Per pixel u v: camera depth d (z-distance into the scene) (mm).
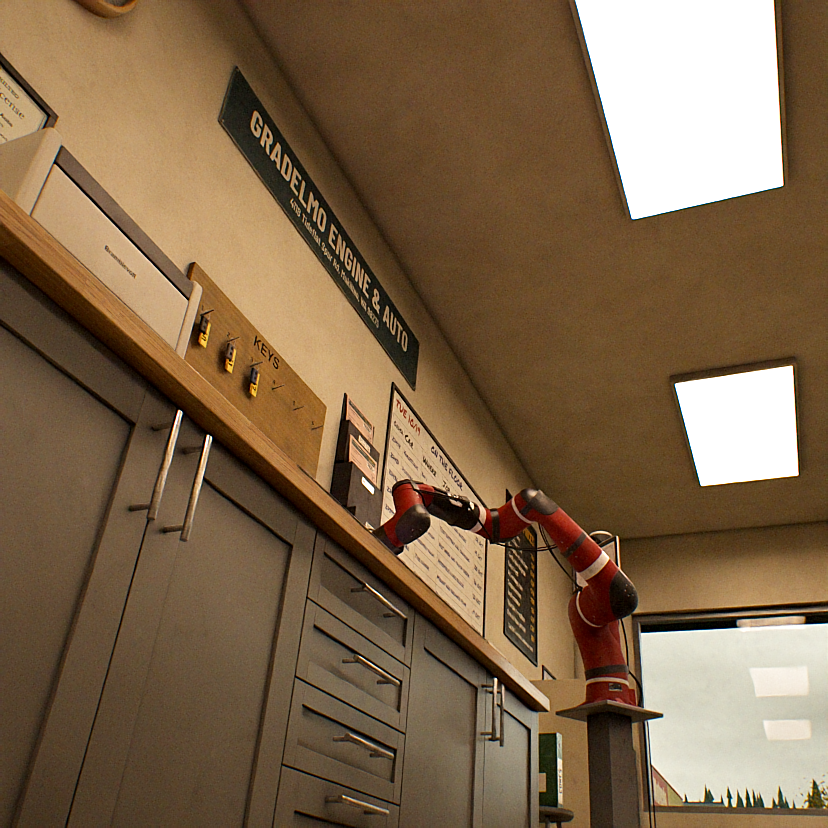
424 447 3602
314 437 2656
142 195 2050
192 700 1193
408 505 2394
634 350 4078
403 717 1825
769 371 4083
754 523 5645
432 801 1924
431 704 2001
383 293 3407
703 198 3165
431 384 3809
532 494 2606
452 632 2126
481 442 4406
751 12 2524
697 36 2603
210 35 2456
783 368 4054
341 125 3035
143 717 1097
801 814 4798
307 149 2955
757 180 3074
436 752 1987
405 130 3036
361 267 3235
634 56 2676
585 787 3858
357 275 3187
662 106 2829
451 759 2068
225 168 2426
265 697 1359
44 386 1022
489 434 4568
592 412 4584
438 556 3568
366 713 1671
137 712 1088
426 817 1880
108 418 1117
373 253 3388
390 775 1743
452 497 2527
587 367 4225
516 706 2609
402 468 3337
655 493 5363
